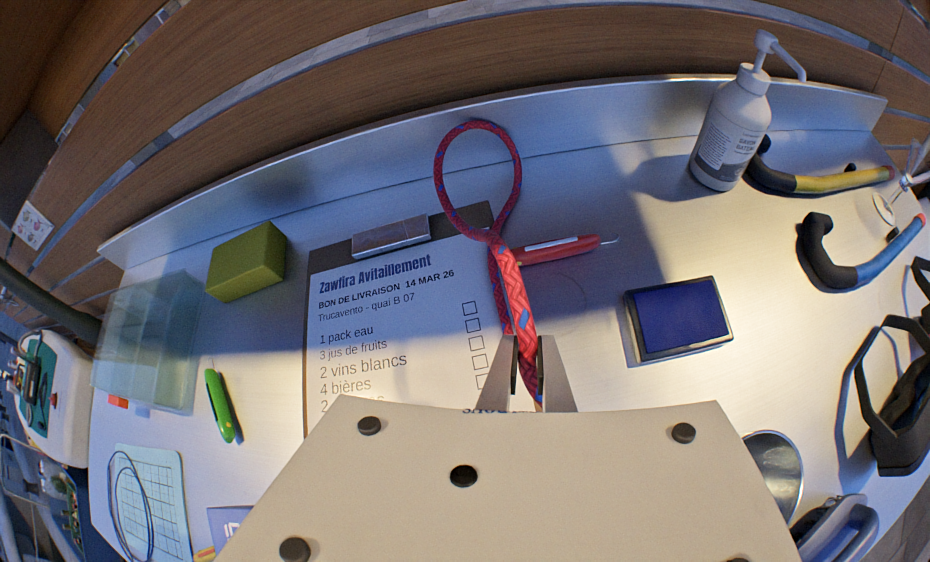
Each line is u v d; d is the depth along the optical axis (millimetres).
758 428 179
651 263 280
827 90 246
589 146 366
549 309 280
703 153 286
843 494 103
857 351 166
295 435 259
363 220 378
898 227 194
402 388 264
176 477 237
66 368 570
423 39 274
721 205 293
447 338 280
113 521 189
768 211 274
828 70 245
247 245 347
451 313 291
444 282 309
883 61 173
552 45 287
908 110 219
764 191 288
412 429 72
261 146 352
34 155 171
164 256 455
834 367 173
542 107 316
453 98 337
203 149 333
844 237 227
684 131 344
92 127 236
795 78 277
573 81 302
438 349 276
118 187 338
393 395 262
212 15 201
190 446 262
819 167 282
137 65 206
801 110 288
